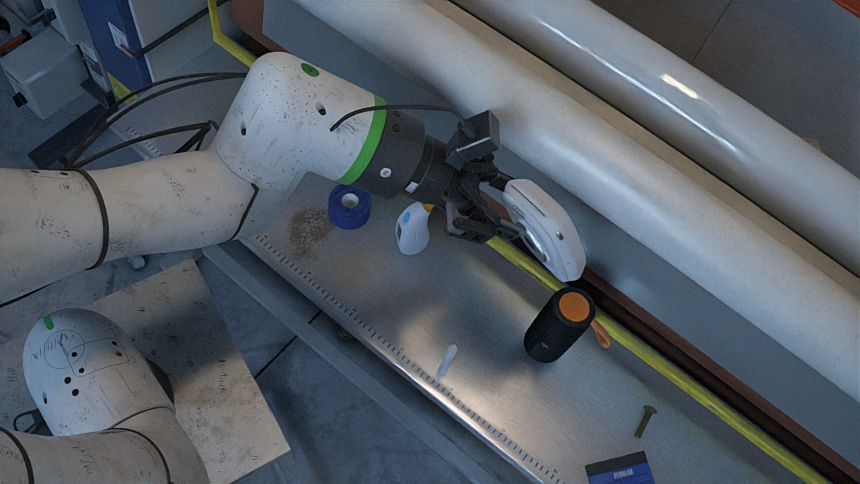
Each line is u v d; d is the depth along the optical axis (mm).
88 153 2155
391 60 823
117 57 1202
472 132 677
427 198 733
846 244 832
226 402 964
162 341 996
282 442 947
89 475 521
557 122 746
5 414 903
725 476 987
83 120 2053
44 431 839
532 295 1103
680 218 709
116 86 1320
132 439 625
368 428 1833
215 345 1005
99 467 541
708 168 907
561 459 969
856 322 662
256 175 662
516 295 1099
